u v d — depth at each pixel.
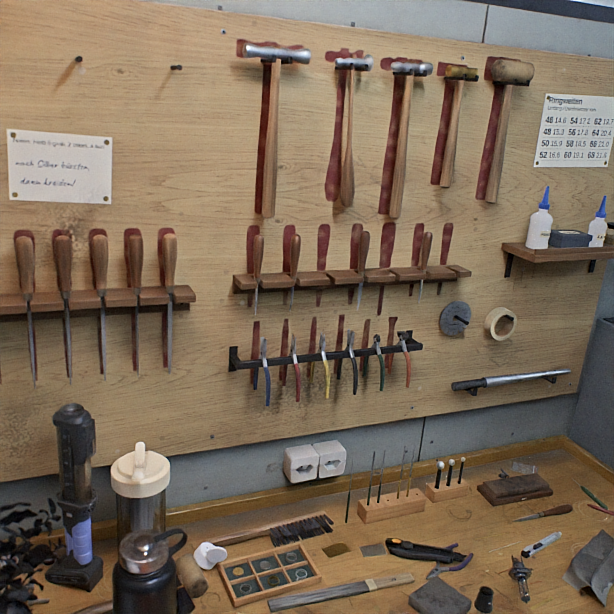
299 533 1.254
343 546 1.253
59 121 0.943
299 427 1.309
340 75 1.089
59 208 0.984
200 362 1.169
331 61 1.074
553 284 1.456
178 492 1.274
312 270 1.196
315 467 1.336
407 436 1.470
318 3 1.057
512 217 1.343
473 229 1.313
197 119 1.020
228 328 1.168
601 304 1.577
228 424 1.238
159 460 1.120
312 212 1.156
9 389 1.048
